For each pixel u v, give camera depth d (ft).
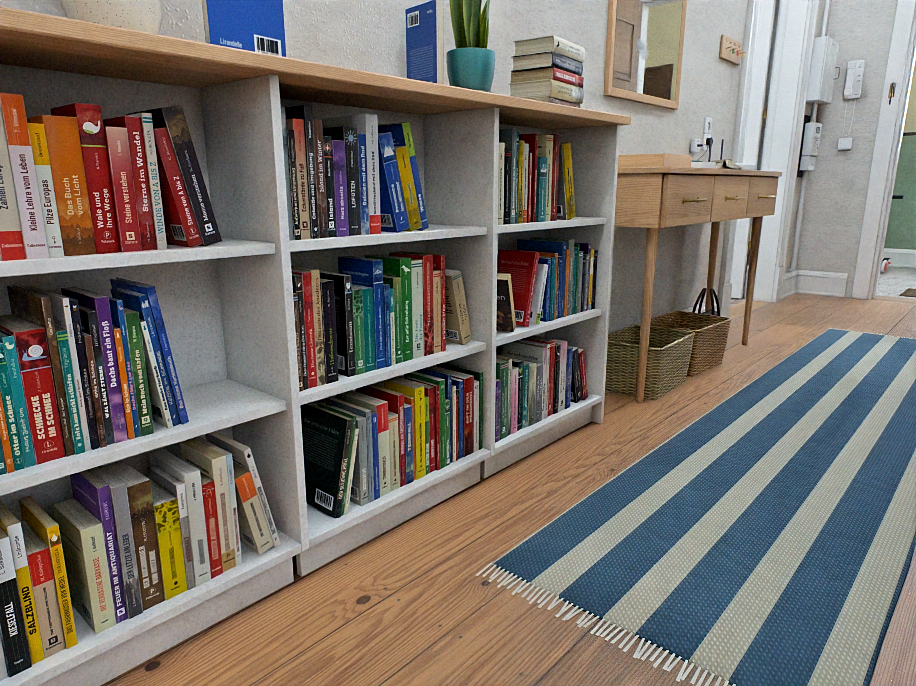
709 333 8.717
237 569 3.778
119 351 3.154
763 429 6.729
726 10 9.839
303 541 4.052
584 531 4.749
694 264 10.513
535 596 4.015
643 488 5.419
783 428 6.758
